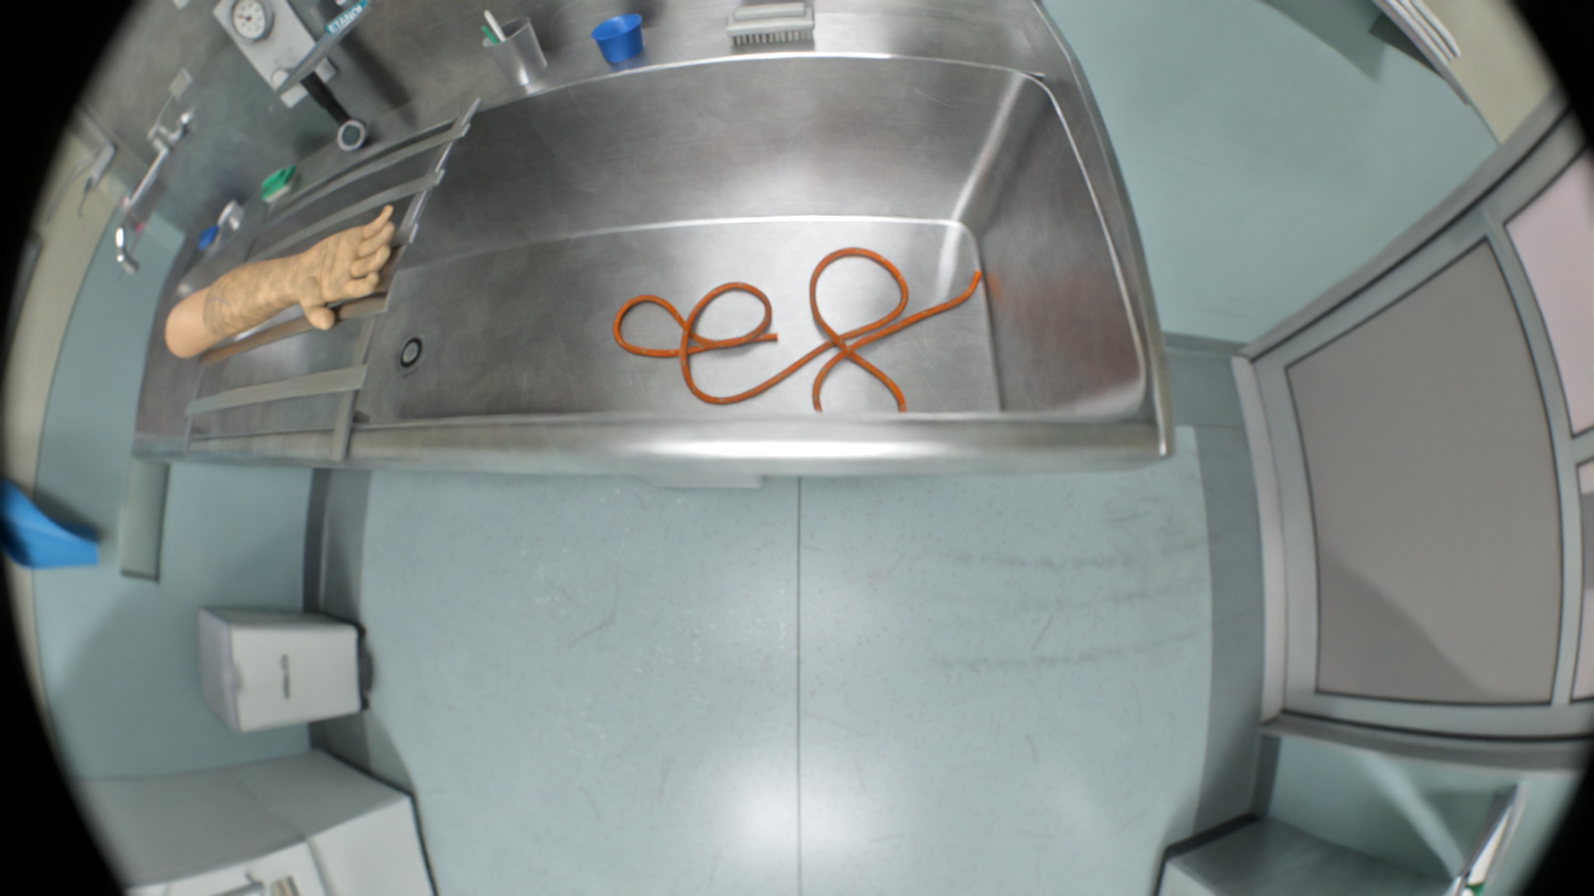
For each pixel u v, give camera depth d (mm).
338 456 312
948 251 653
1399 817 375
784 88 469
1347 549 891
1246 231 752
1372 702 669
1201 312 1100
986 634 1134
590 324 629
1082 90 363
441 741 1037
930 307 630
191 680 475
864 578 1171
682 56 431
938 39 439
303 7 201
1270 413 1240
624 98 462
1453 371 504
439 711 1060
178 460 352
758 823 1017
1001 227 576
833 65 441
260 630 677
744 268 646
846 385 603
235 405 324
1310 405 1062
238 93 242
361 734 1015
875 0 435
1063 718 1074
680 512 1211
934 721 1083
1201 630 1115
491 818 984
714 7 439
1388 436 751
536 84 433
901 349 615
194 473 615
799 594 1163
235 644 576
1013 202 537
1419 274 563
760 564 1180
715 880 970
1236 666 1081
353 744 1002
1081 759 1043
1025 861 972
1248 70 403
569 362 615
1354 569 854
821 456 322
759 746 1070
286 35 219
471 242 646
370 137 443
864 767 1056
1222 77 436
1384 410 762
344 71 346
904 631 1139
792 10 402
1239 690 1061
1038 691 1095
